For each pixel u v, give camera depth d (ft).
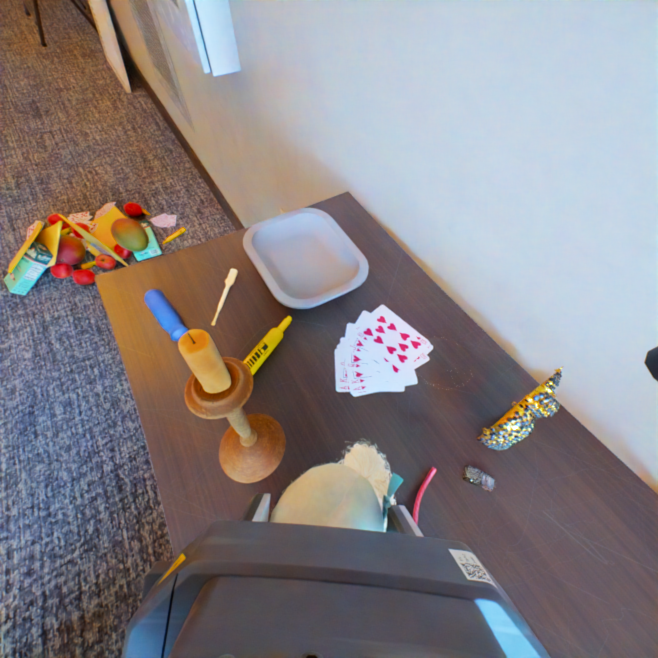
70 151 6.232
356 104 1.617
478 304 1.436
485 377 1.250
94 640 2.914
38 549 3.212
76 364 4.113
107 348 4.223
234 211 5.046
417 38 1.218
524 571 0.966
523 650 0.373
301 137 2.222
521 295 1.243
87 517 3.318
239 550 0.396
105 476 3.487
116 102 7.089
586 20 0.843
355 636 0.318
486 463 1.097
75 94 7.154
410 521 0.583
